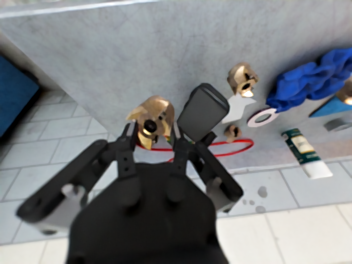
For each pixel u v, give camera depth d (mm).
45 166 778
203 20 169
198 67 228
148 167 84
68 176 68
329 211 579
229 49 206
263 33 190
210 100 199
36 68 1003
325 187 632
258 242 535
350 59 213
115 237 50
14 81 892
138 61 207
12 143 887
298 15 175
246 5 160
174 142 125
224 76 252
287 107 301
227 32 184
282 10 168
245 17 171
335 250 510
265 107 361
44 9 145
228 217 589
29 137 906
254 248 526
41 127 951
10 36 162
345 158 705
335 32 200
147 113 119
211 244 55
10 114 852
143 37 178
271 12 169
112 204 61
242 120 412
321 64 219
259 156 714
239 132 421
